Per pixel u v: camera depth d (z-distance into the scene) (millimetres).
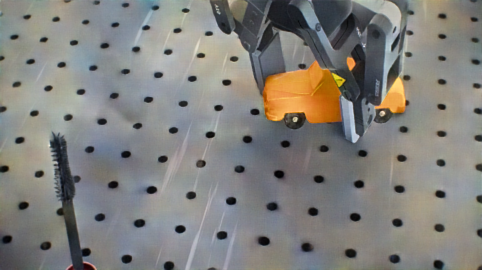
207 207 508
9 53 631
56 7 676
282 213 503
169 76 604
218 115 571
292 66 609
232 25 546
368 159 535
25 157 545
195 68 610
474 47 621
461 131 552
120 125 566
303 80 552
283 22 506
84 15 666
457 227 490
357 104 517
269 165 534
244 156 540
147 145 550
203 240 489
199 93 589
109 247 486
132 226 498
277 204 508
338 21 474
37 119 573
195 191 518
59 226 499
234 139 552
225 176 527
